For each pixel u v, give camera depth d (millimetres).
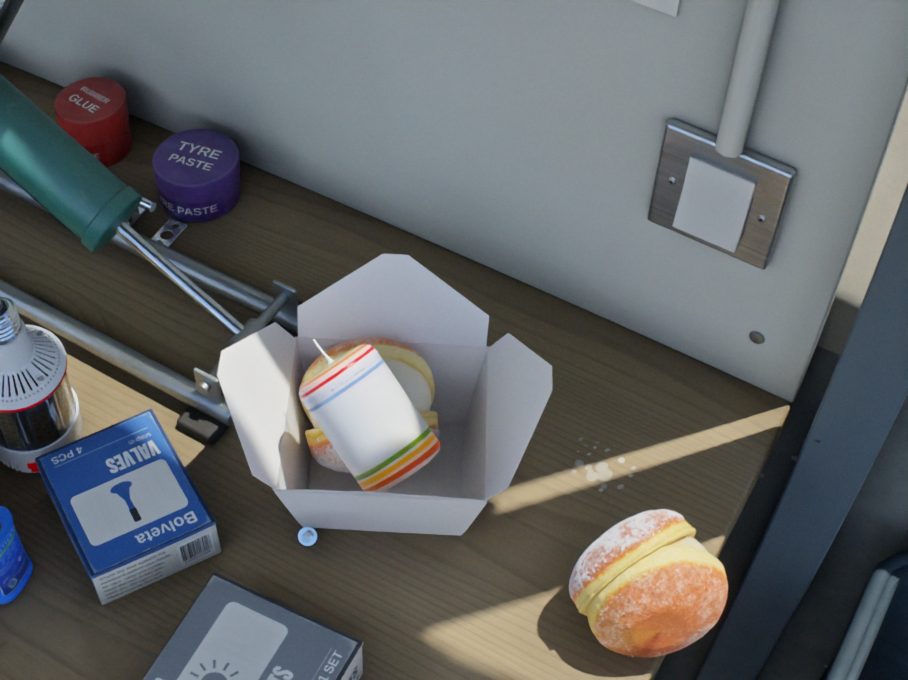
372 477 754
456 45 846
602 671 778
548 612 804
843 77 705
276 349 832
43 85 1115
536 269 958
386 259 839
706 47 743
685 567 734
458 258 992
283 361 834
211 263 982
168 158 996
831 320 869
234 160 996
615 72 793
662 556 736
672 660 1304
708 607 745
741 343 898
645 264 896
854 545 1029
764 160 770
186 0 949
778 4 683
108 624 786
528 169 892
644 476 871
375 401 749
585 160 858
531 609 805
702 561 742
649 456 882
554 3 780
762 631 1048
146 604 797
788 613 1011
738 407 910
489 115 875
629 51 776
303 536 816
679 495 862
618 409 906
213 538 806
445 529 828
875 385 794
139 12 987
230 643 734
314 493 777
